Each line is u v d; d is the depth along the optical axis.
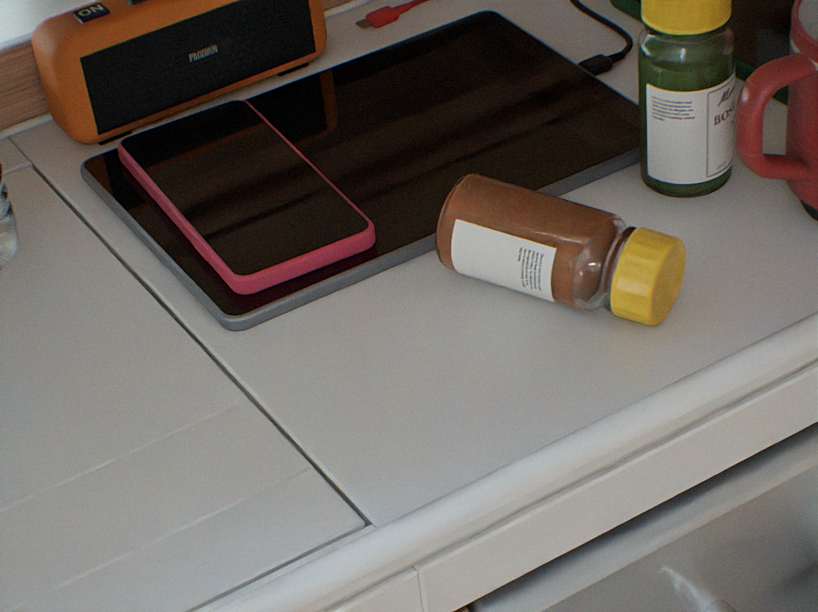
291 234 0.821
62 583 0.689
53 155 0.923
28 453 0.748
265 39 0.939
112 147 0.924
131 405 0.766
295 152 0.873
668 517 0.740
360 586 0.665
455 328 0.788
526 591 0.715
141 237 0.852
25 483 0.734
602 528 0.726
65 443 0.751
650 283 0.752
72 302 0.825
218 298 0.805
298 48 0.953
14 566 0.697
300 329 0.797
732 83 0.820
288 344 0.789
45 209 0.886
